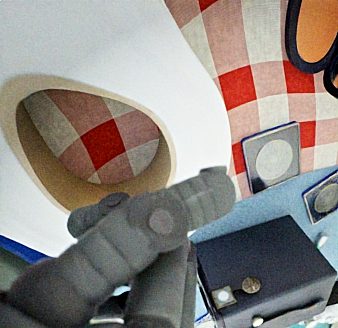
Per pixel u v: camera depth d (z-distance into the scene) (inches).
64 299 2.41
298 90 8.19
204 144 6.35
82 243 2.52
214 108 5.80
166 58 4.69
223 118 6.08
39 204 5.64
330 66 7.68
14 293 2.29
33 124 6.14
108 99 6.36
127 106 6.64
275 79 7.66
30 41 4.30
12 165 5.04
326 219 13.86
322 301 10.90
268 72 7.42
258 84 7.61
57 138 6.52
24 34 4.27
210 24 6.20
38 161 5.61
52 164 6.30
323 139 10.07
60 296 2.38
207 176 3.13
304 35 6.91
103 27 4.33
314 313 12.06
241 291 9.81
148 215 2.76
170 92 5.14
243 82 7.40
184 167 6.58
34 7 4.20
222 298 9.41
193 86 5.23
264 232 11.59
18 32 4.27
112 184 7.98
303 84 8.08
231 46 6.59
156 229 2.82
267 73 7.43
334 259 17.21
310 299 10.81
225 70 6.95
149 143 7.70
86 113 6.39
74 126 6.48
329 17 6.96
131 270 2.85
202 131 6.09
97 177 7.73
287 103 8.44
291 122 8.95
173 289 3.25
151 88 4.93
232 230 11.72
